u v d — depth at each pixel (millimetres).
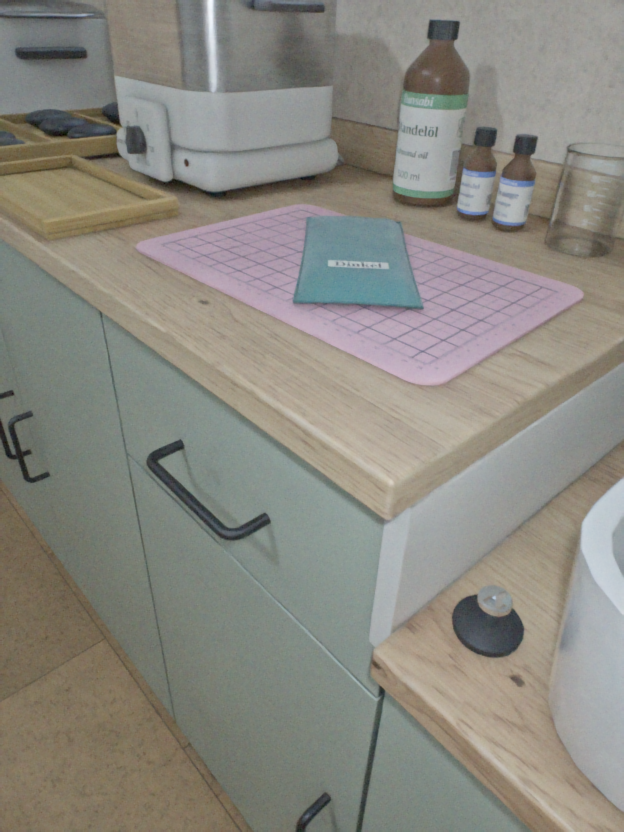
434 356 421
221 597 632
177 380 519
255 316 472
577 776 330
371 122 882
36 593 1343
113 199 704
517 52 693
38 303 740
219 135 694
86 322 636
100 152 893
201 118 683
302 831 591
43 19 1046
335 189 801
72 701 1142
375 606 406
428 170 718
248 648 627
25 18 1028
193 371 438
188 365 440
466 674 379
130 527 795
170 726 1109
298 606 502
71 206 676
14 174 784
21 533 1490
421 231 665
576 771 333
